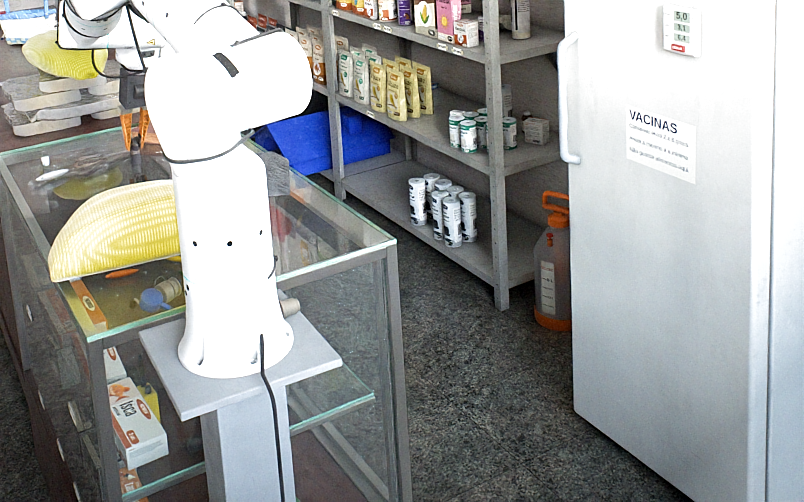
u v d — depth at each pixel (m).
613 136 2.180
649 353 2.184
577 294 2.386
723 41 1.859
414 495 2.290
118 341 1.418
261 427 1.270
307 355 1.251
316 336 1.296
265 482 1.285
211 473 1.321
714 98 1.901
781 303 1.937
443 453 2.434
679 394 2.117
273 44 1.238
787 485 2.039
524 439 2.467
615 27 2.121
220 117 1.166
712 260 1.970
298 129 4.261
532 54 3.024
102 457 1.432
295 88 1.230
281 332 1.266
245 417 1.256
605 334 2.313
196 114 1.144
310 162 4.155
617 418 2.321
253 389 1.186
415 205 3.556
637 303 2.194
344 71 3.923
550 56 3.302
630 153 2.139
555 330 2.971
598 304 2.319
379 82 3.676
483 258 3.271
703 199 1.967
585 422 2.519
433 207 3.427
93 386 1.408
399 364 1.692
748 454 1.965
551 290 2.952
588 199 2.293
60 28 1.803
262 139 4.379
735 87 1.850
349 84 3.910
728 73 1.860
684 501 2.212
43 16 3.396
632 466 2.340
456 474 2.353
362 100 3.807
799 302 1.968
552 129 3.356
